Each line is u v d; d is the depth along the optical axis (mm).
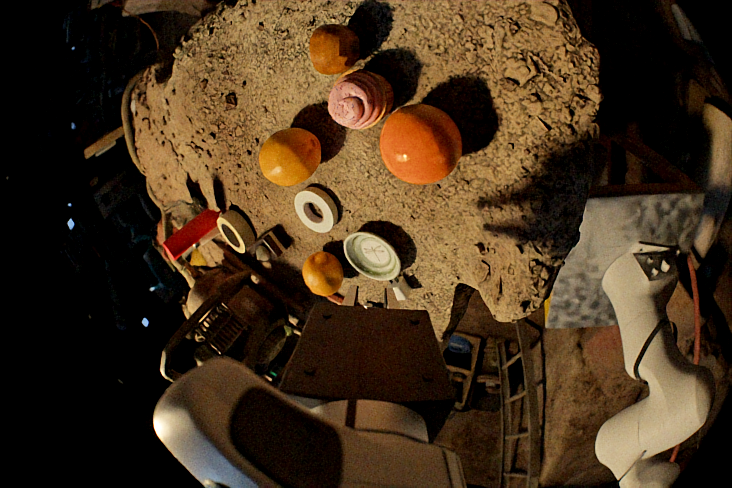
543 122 142
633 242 266
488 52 137
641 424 89
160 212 2529
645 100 403
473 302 1699
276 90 257
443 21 141
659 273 206
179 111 317
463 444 1527
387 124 177
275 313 617
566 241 165
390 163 188
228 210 528
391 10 149
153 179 615
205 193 542
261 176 383
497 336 1827
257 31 203
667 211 189
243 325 499
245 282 677
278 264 569
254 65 241
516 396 1223
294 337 2643
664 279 192
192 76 240
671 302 371
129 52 1041
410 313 160
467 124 197
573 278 384
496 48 124
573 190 146
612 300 301
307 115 266
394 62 186
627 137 377
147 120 413
